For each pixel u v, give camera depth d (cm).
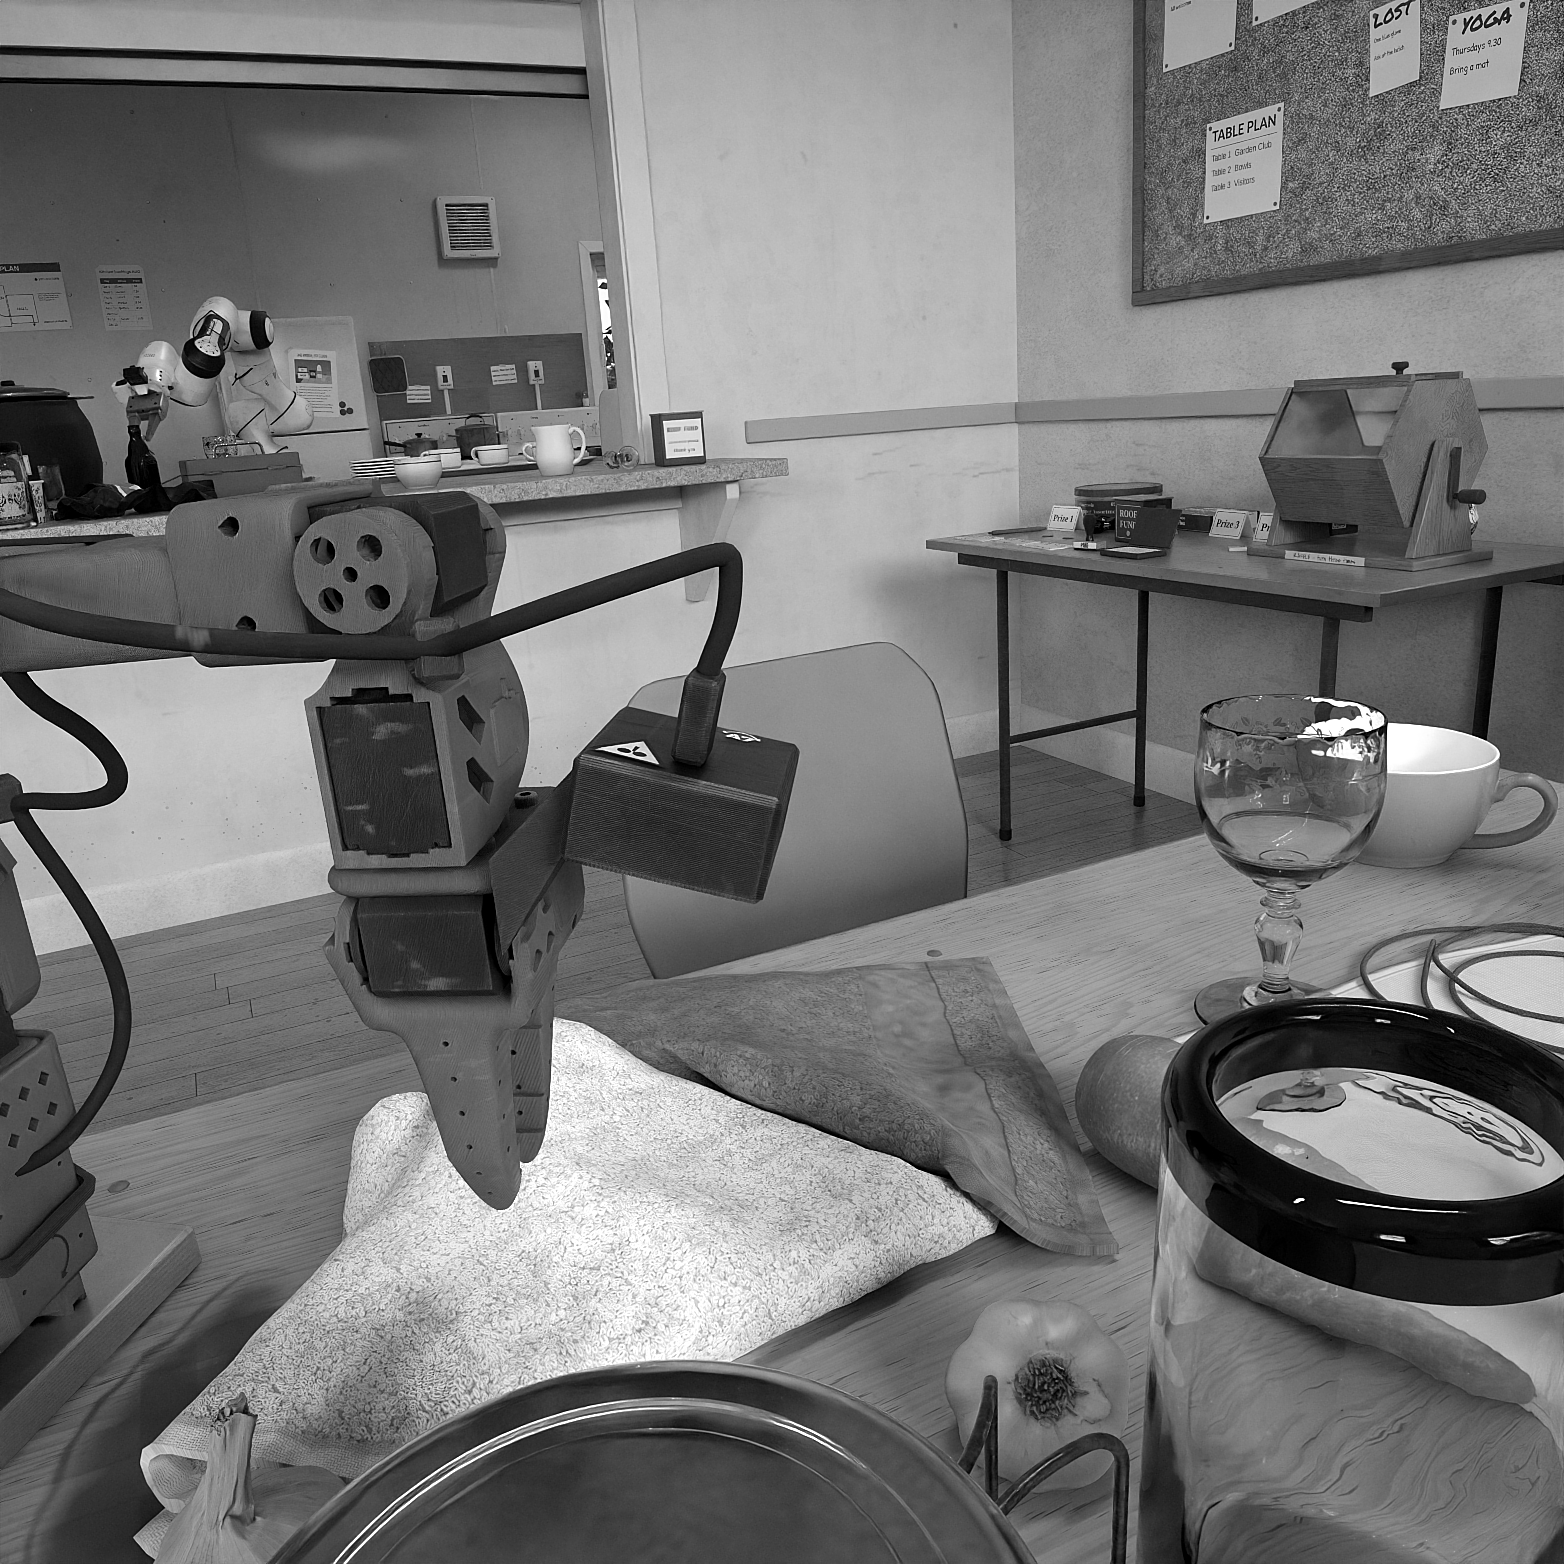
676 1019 54.5
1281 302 250.0
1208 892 69.1
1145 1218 42.3
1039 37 298.2
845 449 314.3
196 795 264.4
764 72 281.4
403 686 24.5
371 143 603.7
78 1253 35.8
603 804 23.7
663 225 279.8
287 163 589.5
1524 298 204.9
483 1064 28.0
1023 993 59.0
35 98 538.0
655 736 25.5
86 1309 38.5
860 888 120.9
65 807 31.7
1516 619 217.6
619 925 251.8
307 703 24.8
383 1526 17.3
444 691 24.7
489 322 649.9
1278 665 269.6
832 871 119.5
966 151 309.2
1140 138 272.5
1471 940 61.0
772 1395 19.1
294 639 22.2
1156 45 264.0
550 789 31.9
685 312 287.0
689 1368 19.8
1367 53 220.0
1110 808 301.4
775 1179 41.0
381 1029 27.9
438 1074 28.2
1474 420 192.7
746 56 278.7
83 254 561.1
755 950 115.5
